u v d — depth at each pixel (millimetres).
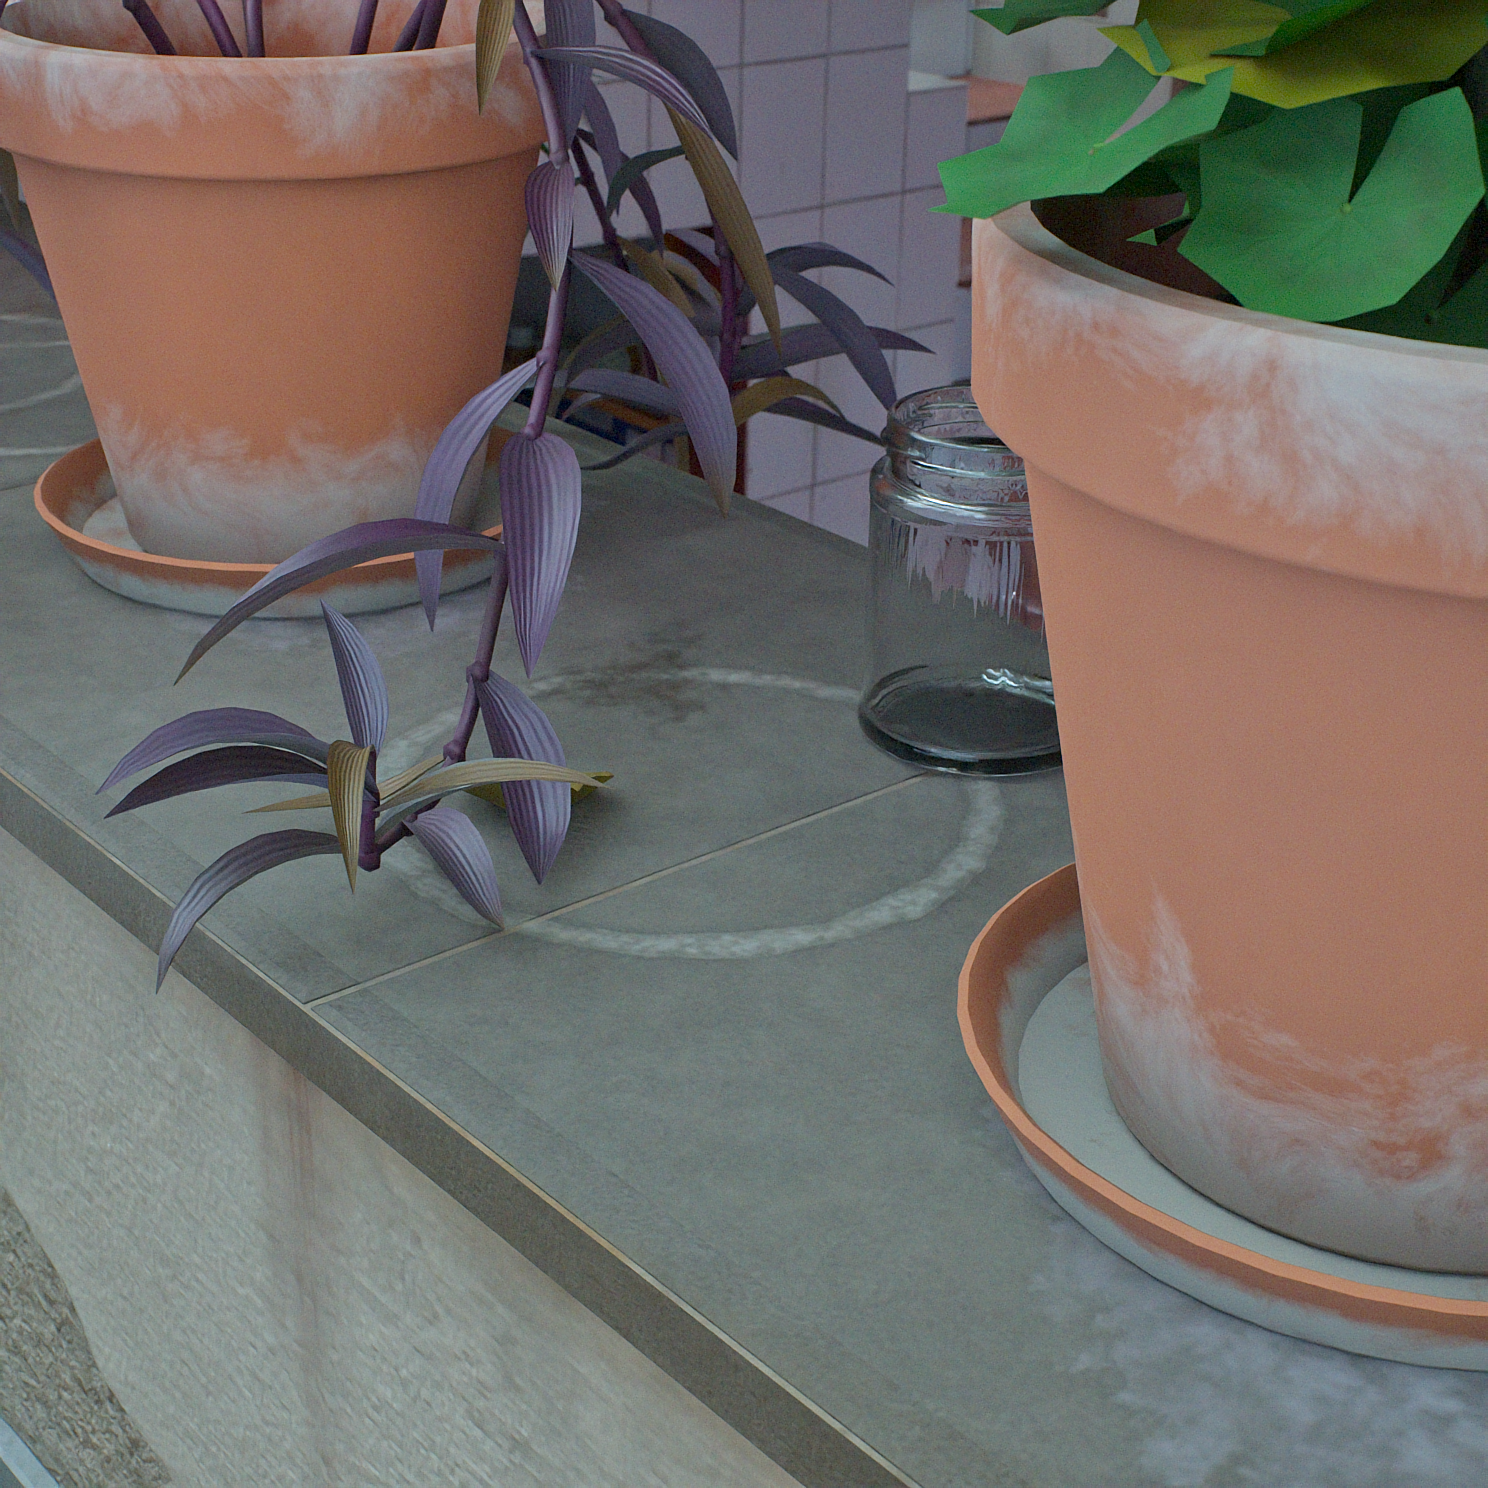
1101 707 471
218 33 818
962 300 3870
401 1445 648
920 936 624
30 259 955
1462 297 409
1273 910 453
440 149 744
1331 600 410
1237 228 410
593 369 988
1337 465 388
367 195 747
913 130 3382
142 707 742
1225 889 459
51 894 740
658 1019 584
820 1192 521
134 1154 745
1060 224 504
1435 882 432
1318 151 411
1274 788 438
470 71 741
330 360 775
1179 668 441
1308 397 386
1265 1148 487
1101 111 425
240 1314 712
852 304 3420
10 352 1090
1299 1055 468
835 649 796
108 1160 764
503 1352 587
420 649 789
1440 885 432
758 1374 472
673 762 715
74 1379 843
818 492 3504
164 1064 706
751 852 664
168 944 582
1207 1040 484
